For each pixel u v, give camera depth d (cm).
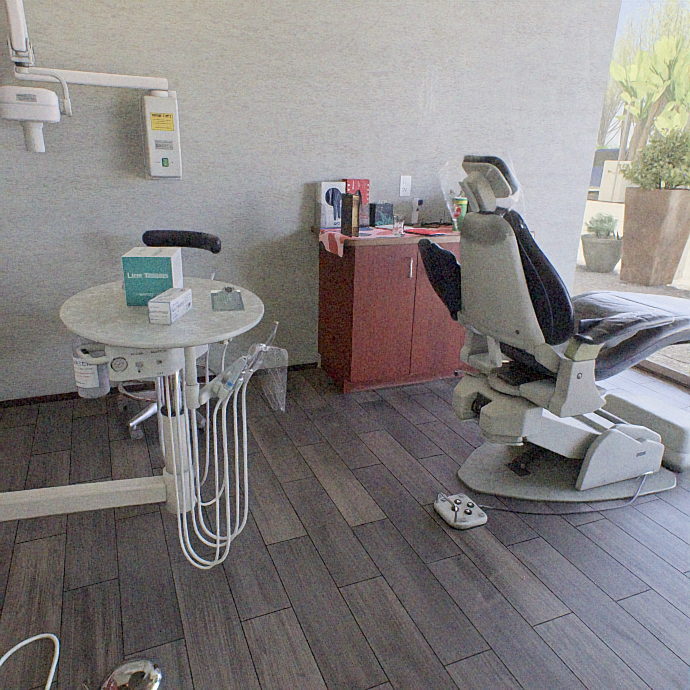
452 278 229.8
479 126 341.8
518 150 357.7
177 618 163.3
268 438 263.6
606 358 210.8
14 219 263.5
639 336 213.4
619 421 259.1
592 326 194.8
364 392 316.4
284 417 284.4
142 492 177.8
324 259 319.7
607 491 228.6
